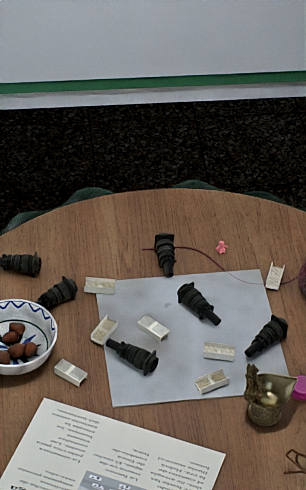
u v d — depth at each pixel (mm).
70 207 2312
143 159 3572
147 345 2079
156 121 3693
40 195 3452
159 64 2330
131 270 2203
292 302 2162
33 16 2227
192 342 2087
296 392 2003
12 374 1998
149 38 2287
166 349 2074
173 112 3725
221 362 2059
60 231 2266
